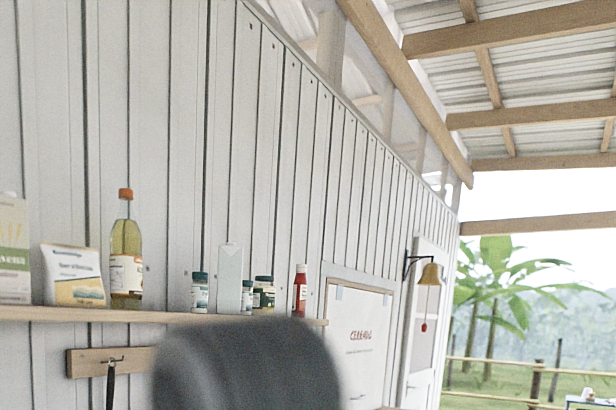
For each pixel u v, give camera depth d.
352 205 2.382
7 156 0.958
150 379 0.248
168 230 1.353
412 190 3.157
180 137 1.347
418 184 3.249
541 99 3.233
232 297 1.328
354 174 2.348
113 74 1.135
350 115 2.232
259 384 0.214
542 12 2.221
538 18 2.232
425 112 2.986
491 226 4.404
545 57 2.747
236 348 0.216
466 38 2.406
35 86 0.985
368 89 4.196
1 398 1.021
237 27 1.469
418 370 3.933
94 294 0.968
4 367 1.017
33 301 1.042
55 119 1.031
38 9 0.967
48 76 1.004
